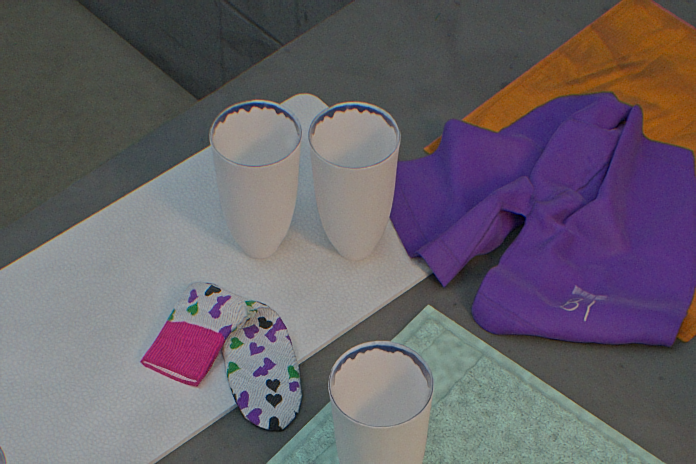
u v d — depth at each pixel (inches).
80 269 63.22
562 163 65.43
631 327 60.77
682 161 67.01
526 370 60.10
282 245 64.02
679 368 60.43
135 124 127.74
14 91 130.11
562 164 65.42
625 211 65.03
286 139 62.85
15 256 63.89
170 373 59.78
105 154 125.64
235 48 123.44
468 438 58.16
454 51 71.50
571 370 60.36
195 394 59.41
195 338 60.38
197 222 64.79
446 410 58.94
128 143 126.41
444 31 72.34
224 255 63.68
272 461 57.53
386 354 55.35
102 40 133.99
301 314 61.80
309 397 59.56
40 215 65.27
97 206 65.59
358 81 70.28
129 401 59.20
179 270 63.19
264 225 62.00
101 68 131.84
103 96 129.76
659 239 63.92
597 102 66.72
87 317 61.69
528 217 63.75
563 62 70.99
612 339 60.81
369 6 73.41
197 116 68.89
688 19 72.88
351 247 62.63
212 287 61.15
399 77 70.44
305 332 61.25
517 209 63.79
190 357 59.99
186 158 67.31
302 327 61.40
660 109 69.13
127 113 128.53
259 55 121.59
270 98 69.59
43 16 135.88
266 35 120.12
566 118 68.37
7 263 63.65
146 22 130.82
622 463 57.49
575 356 60.78
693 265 63.43
